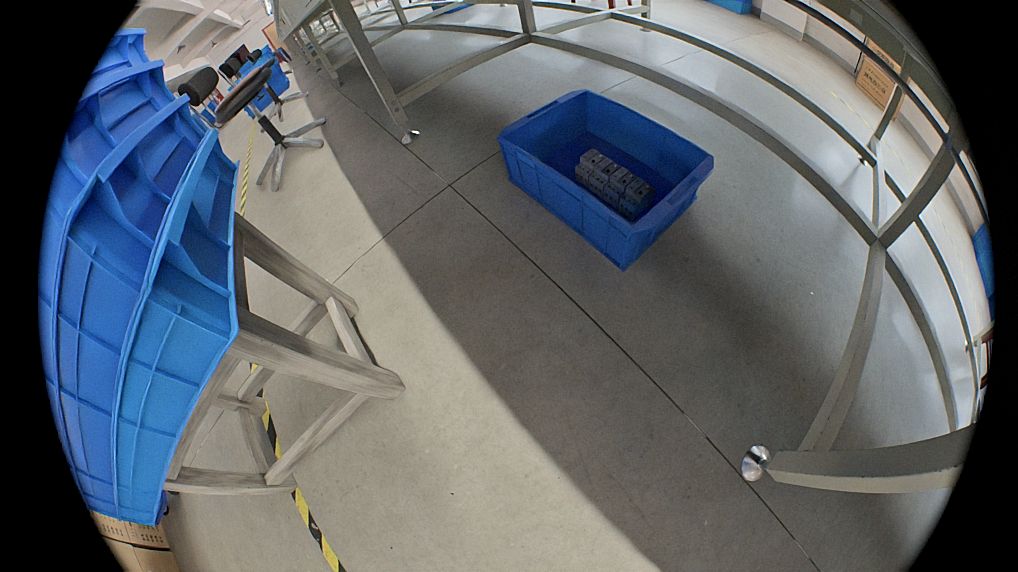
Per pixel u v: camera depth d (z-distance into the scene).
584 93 0.651
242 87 0.646
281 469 0.432
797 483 0.243
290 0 0.284
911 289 0.239
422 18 1.421
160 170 0.121
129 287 0.069
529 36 0.851
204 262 0.165
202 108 7.569
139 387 0.092
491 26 0.963
